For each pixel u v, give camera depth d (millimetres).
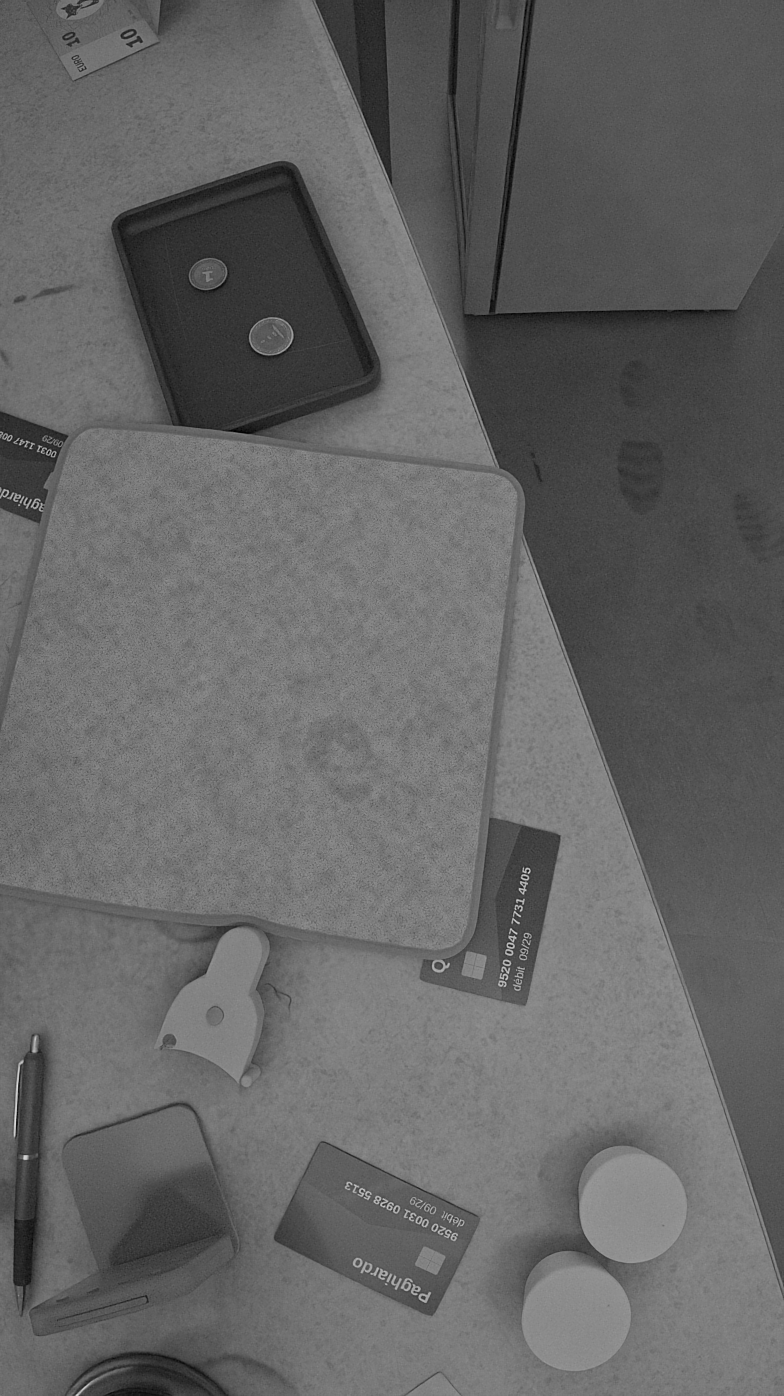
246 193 484
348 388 443
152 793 412
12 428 456
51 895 401
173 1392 349
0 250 484
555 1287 343
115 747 416
